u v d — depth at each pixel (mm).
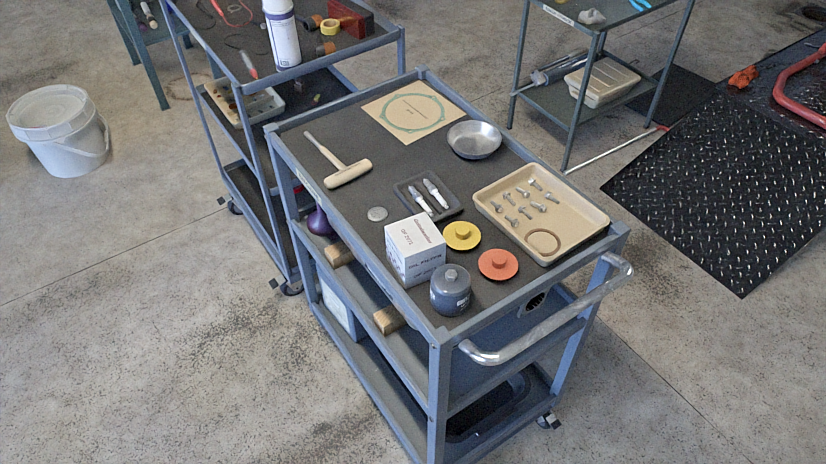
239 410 1706
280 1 1239
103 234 2179
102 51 3038
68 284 2025
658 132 2522
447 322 957
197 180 2368
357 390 1742
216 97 1860
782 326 1865
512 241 1071
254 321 1911
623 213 2206
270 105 1824
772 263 1958
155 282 2025
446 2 3327
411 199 1134
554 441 1630
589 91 2257
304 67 1360
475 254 1052
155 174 2396
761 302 1928
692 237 2085
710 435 1634
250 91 1319
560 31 3095
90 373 1795
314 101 1843
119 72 2904
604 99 2265
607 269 1125
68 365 1814
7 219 2239
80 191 2336
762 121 2218
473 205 1135
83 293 1998
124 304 1965
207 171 2403
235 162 2142
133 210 2260
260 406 1713
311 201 2031
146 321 1918
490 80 2804
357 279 1371
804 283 1976
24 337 1885
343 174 1166
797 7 3223
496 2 3317
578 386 1739
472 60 2923
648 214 2178
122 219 2229
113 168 2425
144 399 1734
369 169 1192
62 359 1829
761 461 1584
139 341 1868
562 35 3068
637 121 2576
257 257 2092
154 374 1789
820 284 1972
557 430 1651
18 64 2968
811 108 2256
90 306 1962
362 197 1154
